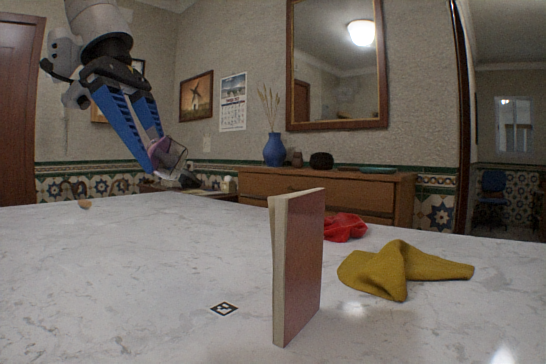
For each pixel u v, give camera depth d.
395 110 1.257
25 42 1.503
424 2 1.100
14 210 0.880
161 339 0.295
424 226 1.192
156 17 2.332
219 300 0.407
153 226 0.824
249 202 1.521
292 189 1.268
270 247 0.671
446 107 1.099
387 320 0.343
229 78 2.013
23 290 0.339
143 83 0.336
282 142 1.584
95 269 0.472
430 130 1.155
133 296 0.392
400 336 0.303
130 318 0.331
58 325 0.279
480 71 3.716
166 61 2.477
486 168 3.787
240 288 0.451
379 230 0.813
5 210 0.862
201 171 2.302
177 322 0.337
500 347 0.241
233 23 1.976
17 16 1.396
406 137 1.232
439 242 0.667
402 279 0.400
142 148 0.282
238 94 1.955
